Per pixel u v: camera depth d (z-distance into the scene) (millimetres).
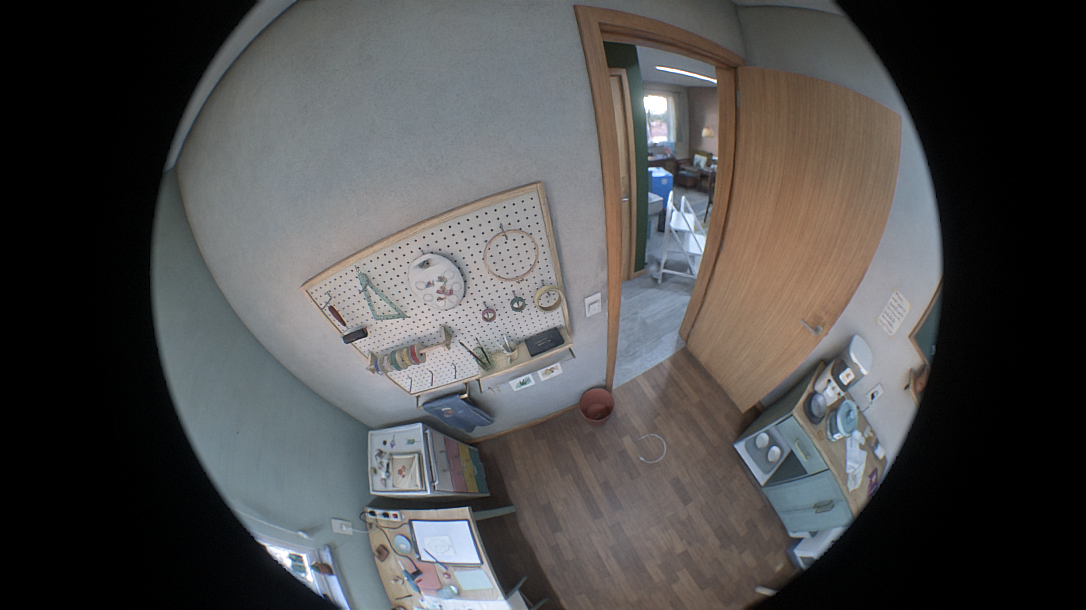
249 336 365
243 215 244
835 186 338
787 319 741
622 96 1416
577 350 1102
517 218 606
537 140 529
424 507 867
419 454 760
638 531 711
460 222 556
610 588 360
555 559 633
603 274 869
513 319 802
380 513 455
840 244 382
